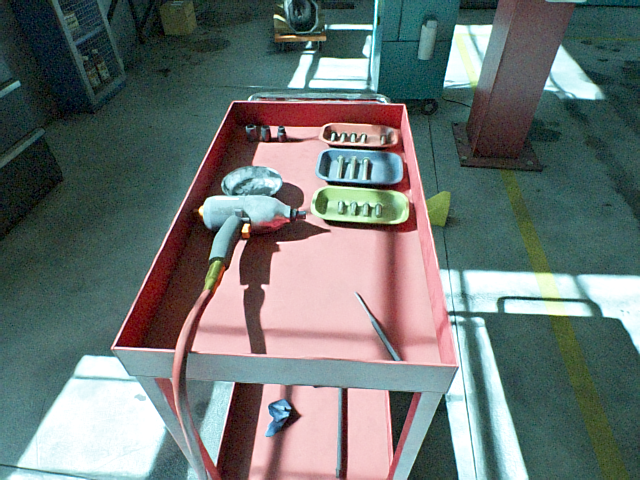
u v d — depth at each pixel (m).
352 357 0.612
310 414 1.218
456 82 3.284
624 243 1.915
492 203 2.145
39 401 1.387
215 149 0.955
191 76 3.433
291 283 0.719
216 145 0.961
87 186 2.295
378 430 1.182
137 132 2.741
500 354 1.498
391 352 0.607
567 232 1.975
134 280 1.780
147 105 3.039
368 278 0.726
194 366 0.565
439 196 2.002
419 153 2.511
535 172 2.348
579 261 1.834
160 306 0.686
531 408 1.352
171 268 0.728
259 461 1.125
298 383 0.580
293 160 1.010
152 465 1.237
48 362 1.494
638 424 1.310
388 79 2.685
